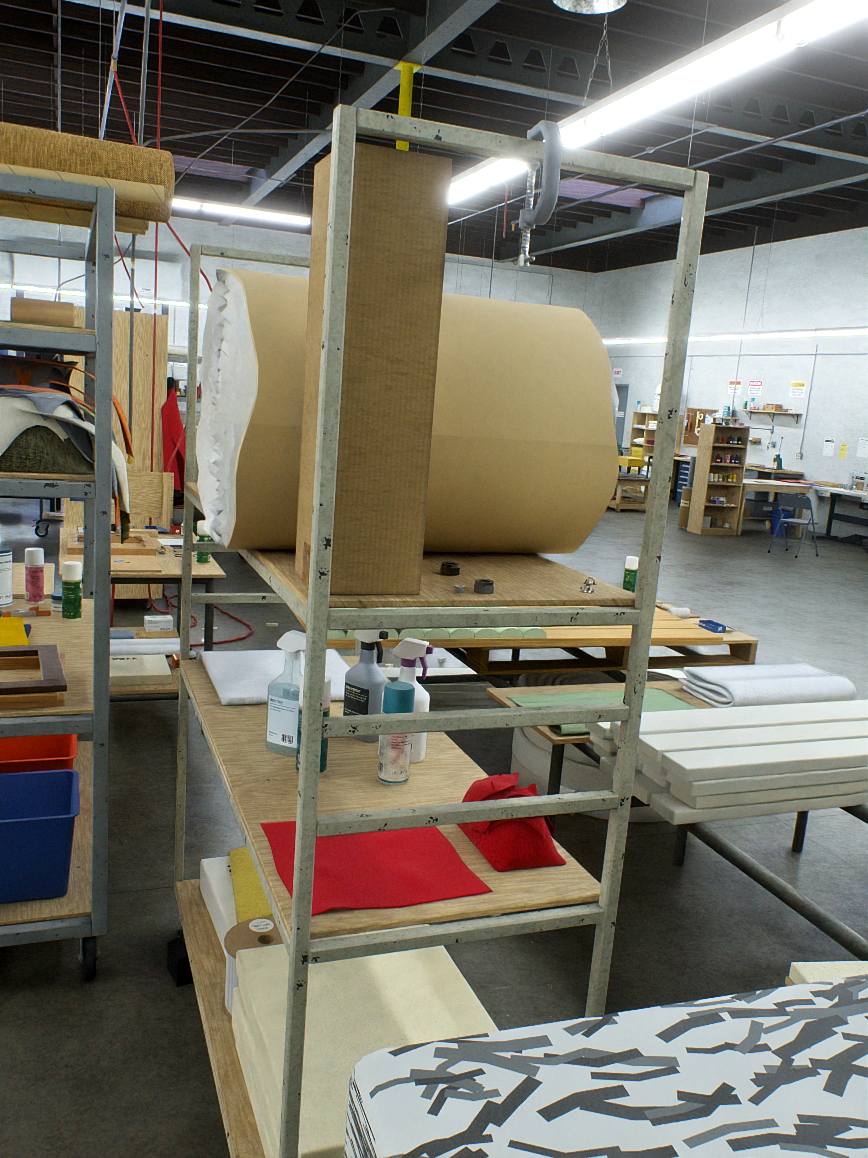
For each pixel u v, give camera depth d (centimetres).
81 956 269.9
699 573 1038.1
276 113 1192.9
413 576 139.6
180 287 1827.5
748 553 1219.7
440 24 761.0
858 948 207.2
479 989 279.9
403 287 130.1
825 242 1503.6
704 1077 66.9
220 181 1585.8
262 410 146.8
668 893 344.1
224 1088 205.6
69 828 267.7
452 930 149.2
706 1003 75.5
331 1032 188.1
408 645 208.6
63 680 259.0
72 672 284.5
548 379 164.9
